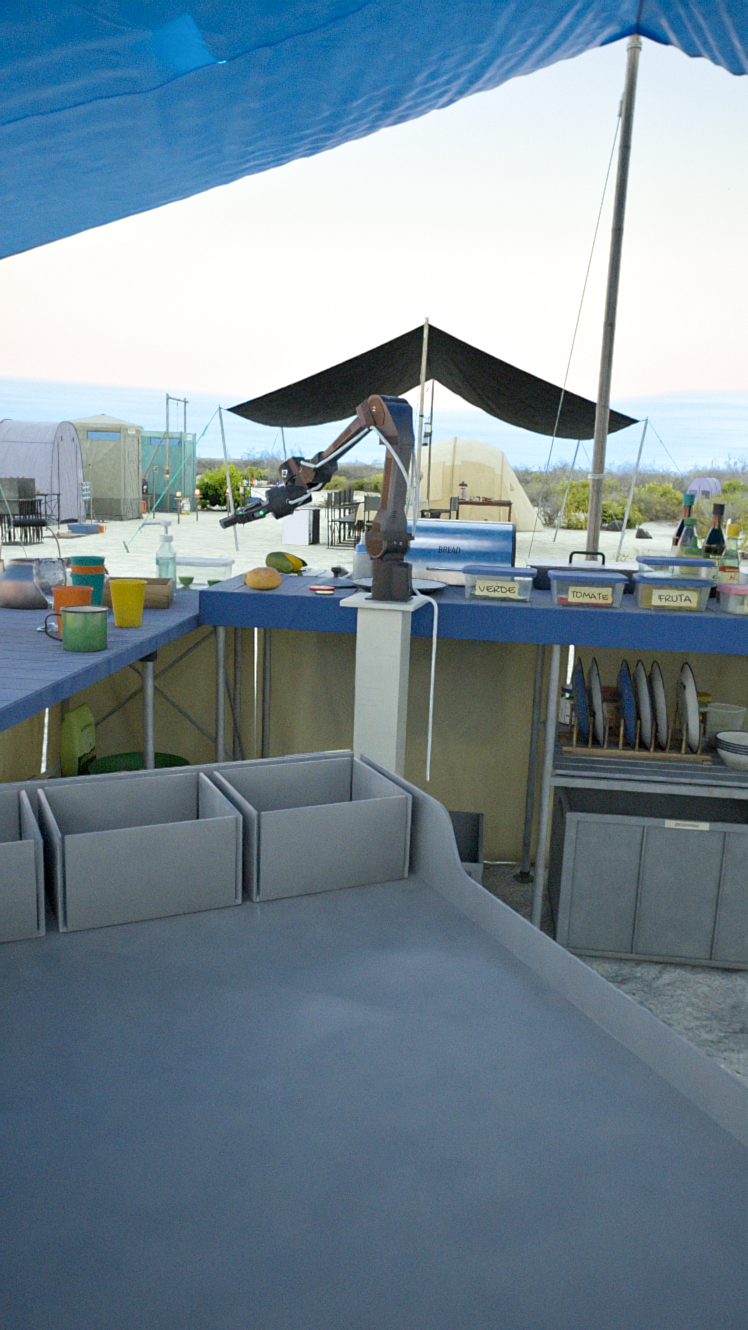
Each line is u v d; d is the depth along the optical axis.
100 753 3.227
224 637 2.435
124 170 3.232
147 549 13.919
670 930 2.515
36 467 17.848
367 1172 0.371
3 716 1.435
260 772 0.676
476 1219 0.350
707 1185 0.371
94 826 0.633
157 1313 0.306
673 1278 0.327
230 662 3.082
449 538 2.683
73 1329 0.299
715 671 2.913
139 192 3.608
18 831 0.613
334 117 3.207
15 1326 0.300
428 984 0.509
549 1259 0.333
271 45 2.475
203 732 3.060
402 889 0.623
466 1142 0.390
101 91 2.526
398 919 0.581
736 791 2.358
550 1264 0.331
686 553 2.465
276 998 0.490
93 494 19.966
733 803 2.818
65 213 3.701
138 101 2.610
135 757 2.896
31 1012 0.469
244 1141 0.385
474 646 2.975
